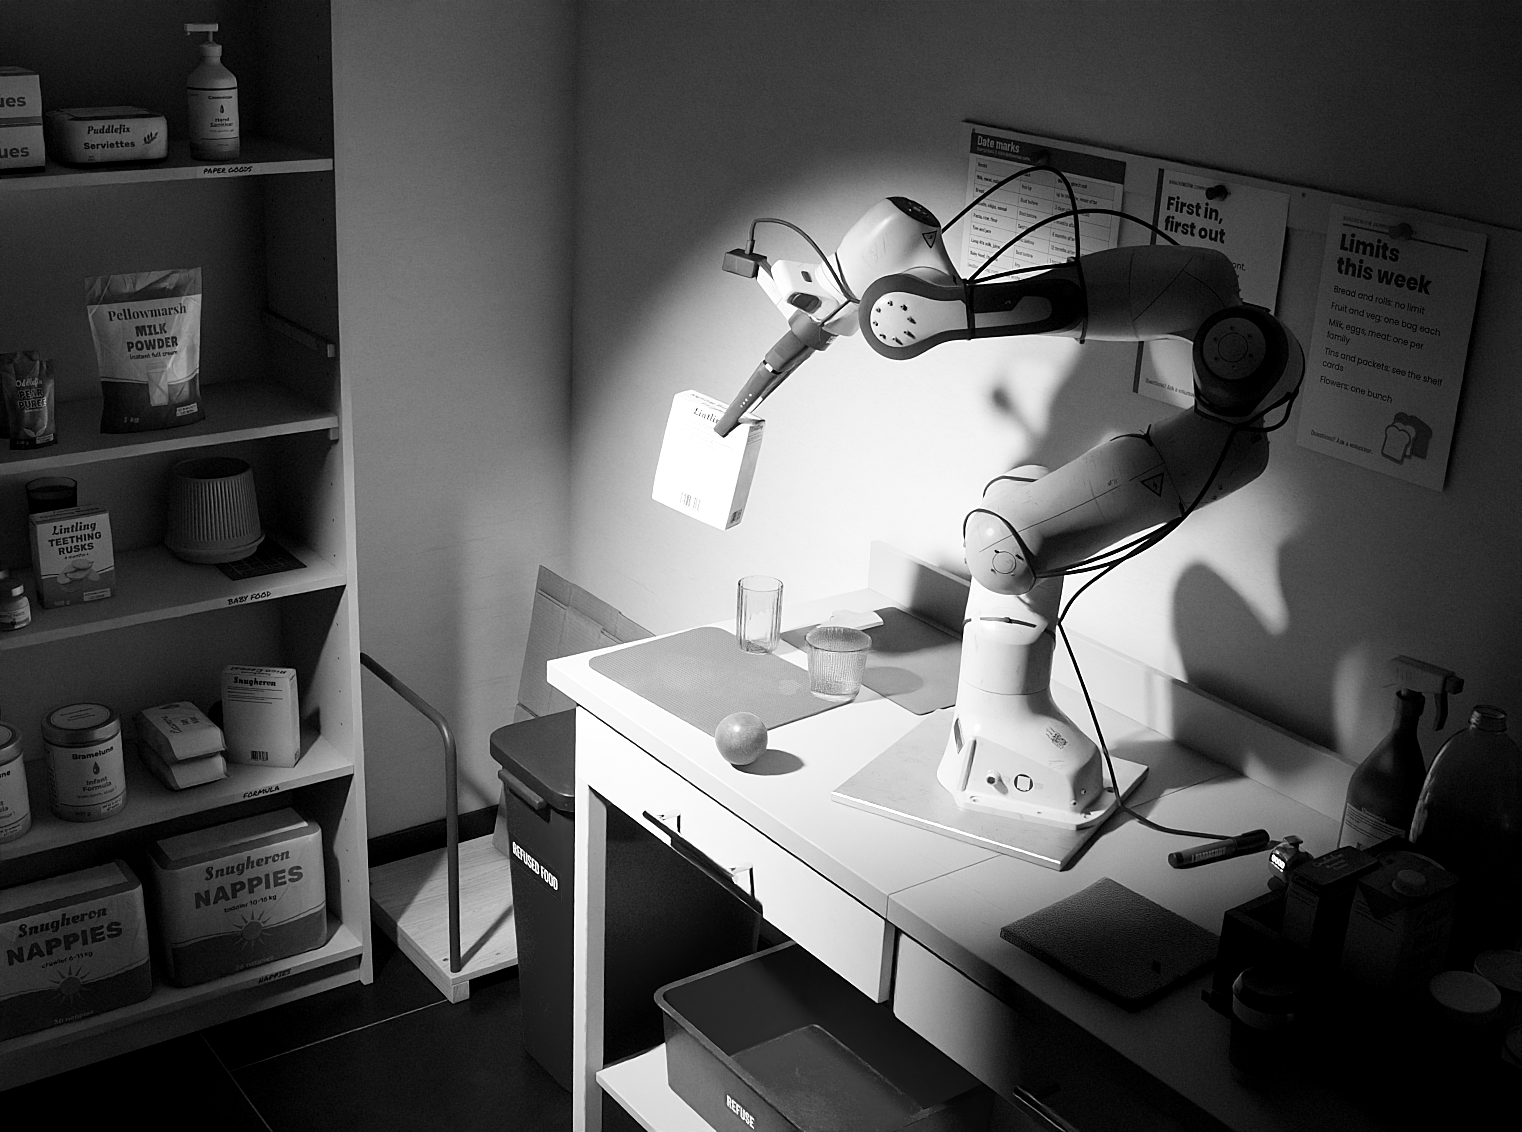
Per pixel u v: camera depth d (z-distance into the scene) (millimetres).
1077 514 2042
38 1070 3022
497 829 3728
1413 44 1978
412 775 3681
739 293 3095
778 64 2896
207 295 3066
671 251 3239
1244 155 2194
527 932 3058
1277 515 2254
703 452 2345
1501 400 1973
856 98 2758
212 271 3058
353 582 3070
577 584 3735
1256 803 2255
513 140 3360
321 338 2952
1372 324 2083
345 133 3160
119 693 3201
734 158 3037
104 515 2863
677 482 2377
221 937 3162
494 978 3397
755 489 3160
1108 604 2520
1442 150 1974
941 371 2715
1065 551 2047
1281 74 2128
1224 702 2345
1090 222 2410
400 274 3311
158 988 3153
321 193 2871
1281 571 2265
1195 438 2006
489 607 3663
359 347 3309
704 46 3049
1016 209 2517
